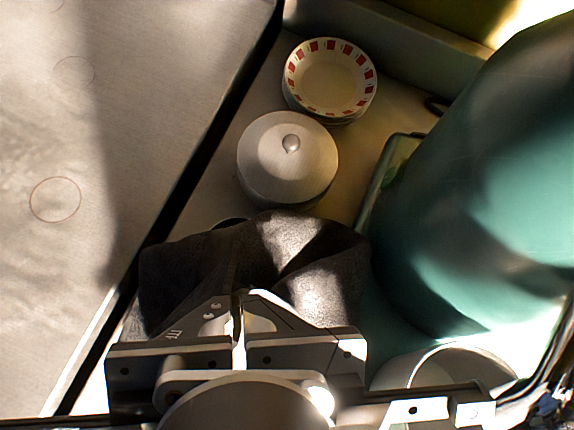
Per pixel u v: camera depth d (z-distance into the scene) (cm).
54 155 46.4
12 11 51.3
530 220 22.8
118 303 47.1
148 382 15.8
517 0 43.5
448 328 37.6
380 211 41.3
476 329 34.5
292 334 16.8
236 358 27.9
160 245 38.4
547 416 21.7
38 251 43.2
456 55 49.5
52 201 44.9
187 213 48.0
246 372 14.6
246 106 52.9
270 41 62.0
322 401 14.3
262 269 37.4
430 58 51.3
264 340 16.4
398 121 54.5
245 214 48.7
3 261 42.6
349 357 16.6
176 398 14.4
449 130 28.7
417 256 33.9
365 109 51.3
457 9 47.2
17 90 48.3
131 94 49.6
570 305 22.4
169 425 12.7
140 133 48.2
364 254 38.8
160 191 46.4
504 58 25.7
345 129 53.4
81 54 50.5
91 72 49.9
